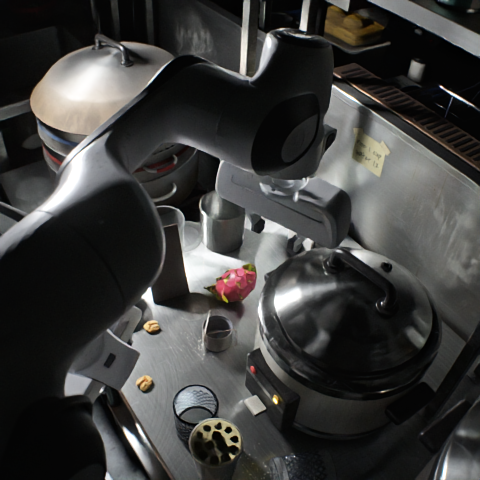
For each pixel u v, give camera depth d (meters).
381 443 1.011
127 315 0.839
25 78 2.309
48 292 0.354
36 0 2.321
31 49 2.239
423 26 0.701
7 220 0.693
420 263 1.246
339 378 0.850
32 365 0.353
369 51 1.958
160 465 1.549
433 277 1.225
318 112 0.568
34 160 2.543
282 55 0.552
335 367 0.863
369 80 1.290
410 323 0.873
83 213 0.389
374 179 1.275
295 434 1.021
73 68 1.382
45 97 1.373
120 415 1.660
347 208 0.700
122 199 0.410
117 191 0.415
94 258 0.377
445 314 1.234
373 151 1.239
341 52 1.948
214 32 1.628
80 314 0.369
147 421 1.027
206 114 0.549
